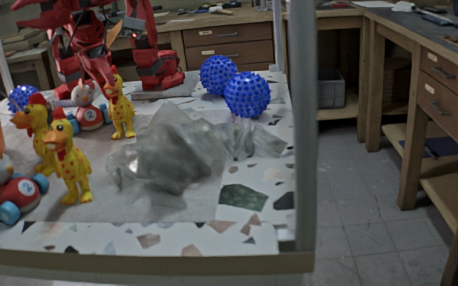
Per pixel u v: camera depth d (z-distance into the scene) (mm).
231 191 482
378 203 1761
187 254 383
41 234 429
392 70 2351
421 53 1334
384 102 2449
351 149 2274
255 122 673
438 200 1457
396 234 1546
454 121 1124
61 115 462
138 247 398
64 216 461
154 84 871
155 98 849
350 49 2729
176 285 418
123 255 390
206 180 511
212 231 413
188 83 869
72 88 850
